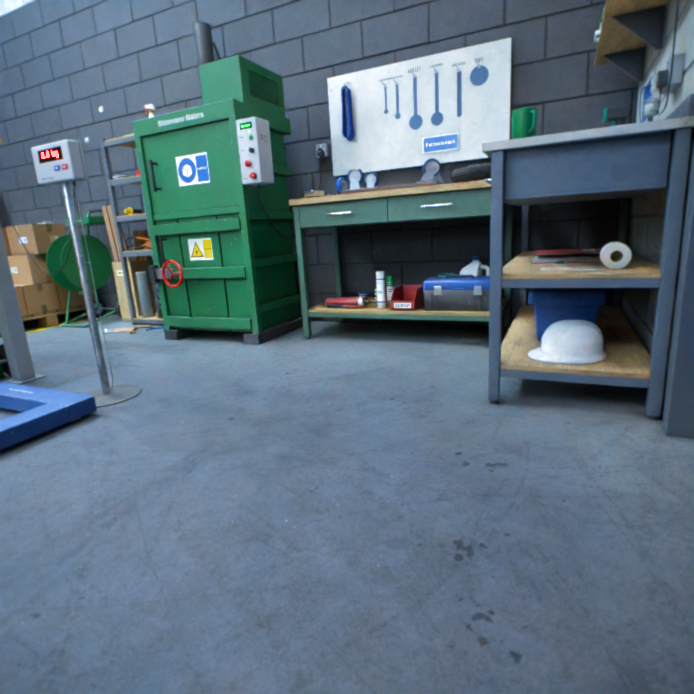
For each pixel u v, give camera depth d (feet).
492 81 8.796
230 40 11.032
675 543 3.121
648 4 5.727
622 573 2.891
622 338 6.451
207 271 9.794
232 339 10.383
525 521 3.460
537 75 8.547
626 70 7.375
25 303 13.008
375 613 2.712
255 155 8.649
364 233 10.789
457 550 3.198
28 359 8.075
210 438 5.262
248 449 4.931
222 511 3.832
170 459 4.810
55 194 15.053
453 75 9.060
